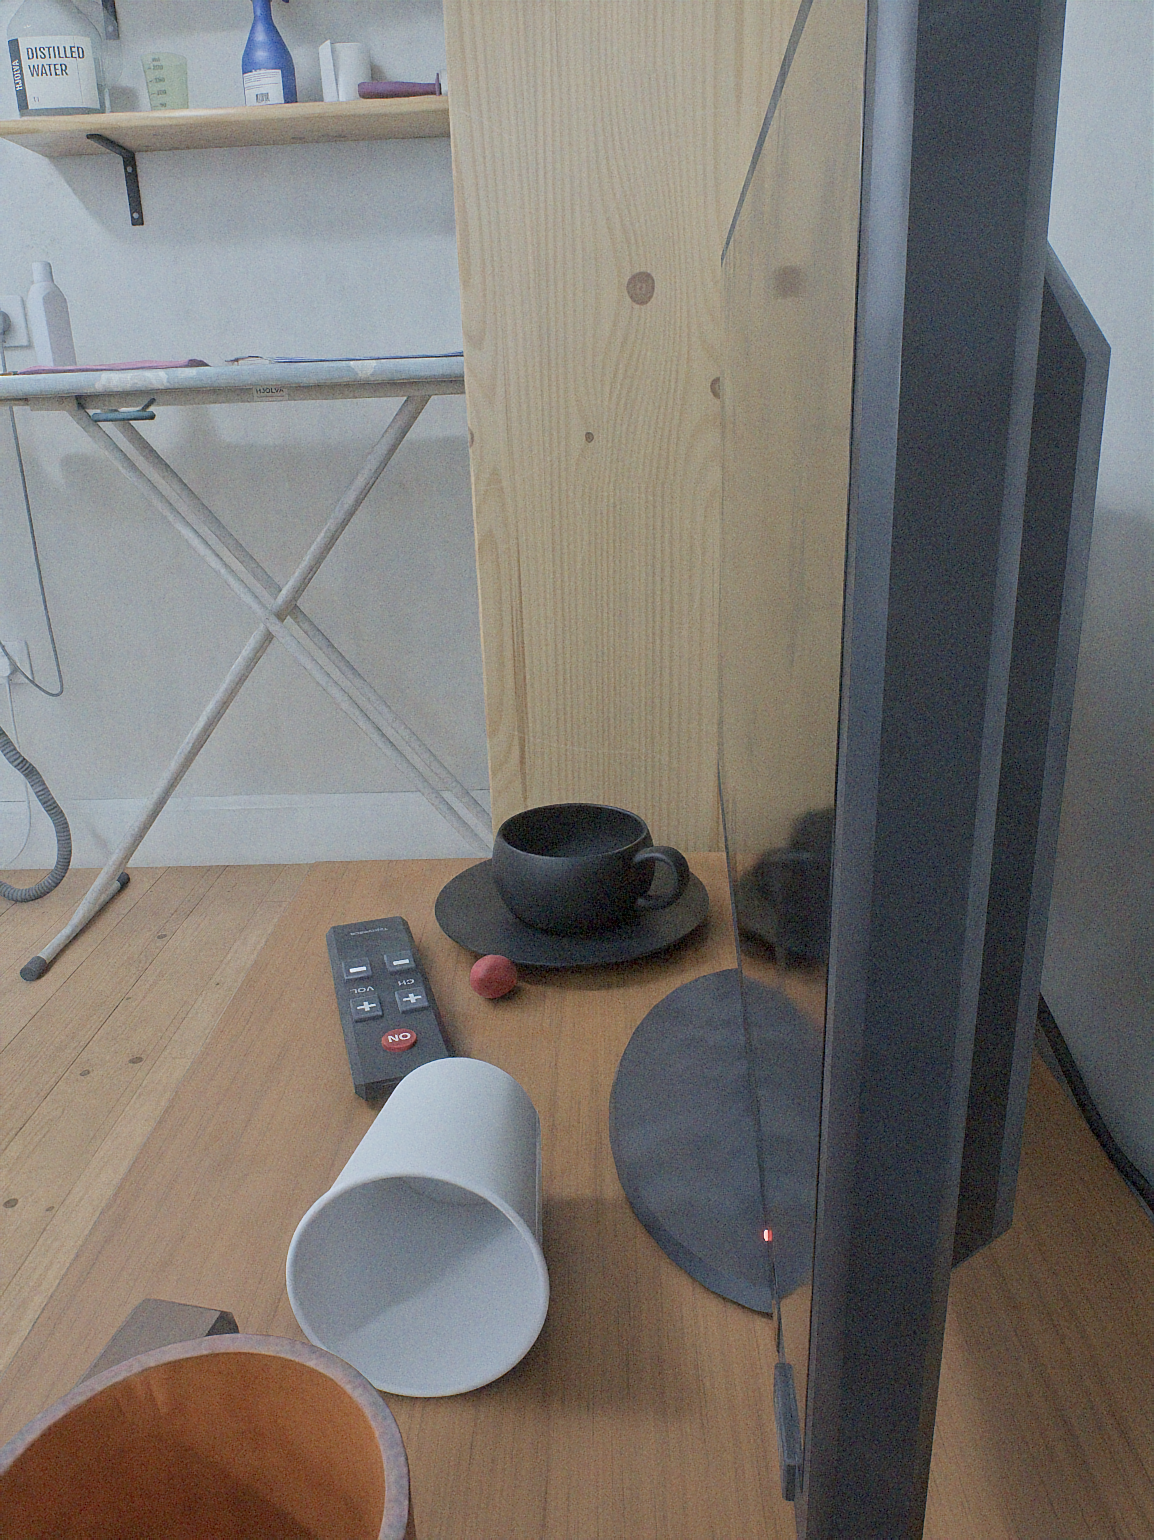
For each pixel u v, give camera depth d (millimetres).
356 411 1902
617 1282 377
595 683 741
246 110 1607
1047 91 128
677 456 693
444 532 1965
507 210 650
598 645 733
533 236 655
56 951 1803
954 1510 295
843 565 157
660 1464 311
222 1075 504
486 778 2112
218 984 1709
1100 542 476
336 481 1941
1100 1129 410
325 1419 231
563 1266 385
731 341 471
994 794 157
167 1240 403
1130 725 454
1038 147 129
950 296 134
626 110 632
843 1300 185
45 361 1663
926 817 156
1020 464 142
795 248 217
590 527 709
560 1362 346
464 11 618
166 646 2042
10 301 1847
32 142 1679
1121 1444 311
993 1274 374
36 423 1918
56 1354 354
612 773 761
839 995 170
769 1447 315
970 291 134
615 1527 294
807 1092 203
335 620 2020
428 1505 302
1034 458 186
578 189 646
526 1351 329
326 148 1773
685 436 689
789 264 229
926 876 159
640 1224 404
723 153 638
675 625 728
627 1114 451
